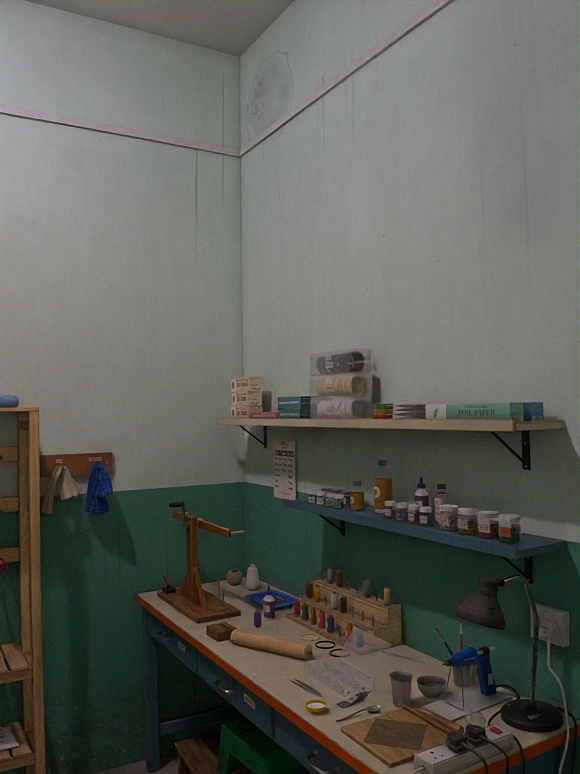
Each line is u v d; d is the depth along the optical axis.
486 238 1.874
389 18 2.248
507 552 1.564
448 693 1.777
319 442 2.619
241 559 3.156
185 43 3.116
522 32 1.756
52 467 2.713
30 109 2.740
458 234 1.969
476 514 1.902
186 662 2.393
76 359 2.801
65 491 2.657
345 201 2.473
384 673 1.927
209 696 3.041
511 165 1.795
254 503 3.094
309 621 2.390
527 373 1.749
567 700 1.626
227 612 2.482
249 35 3.069
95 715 2.772
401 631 2.162
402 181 2.191
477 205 1.903
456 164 1.976
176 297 3.044
